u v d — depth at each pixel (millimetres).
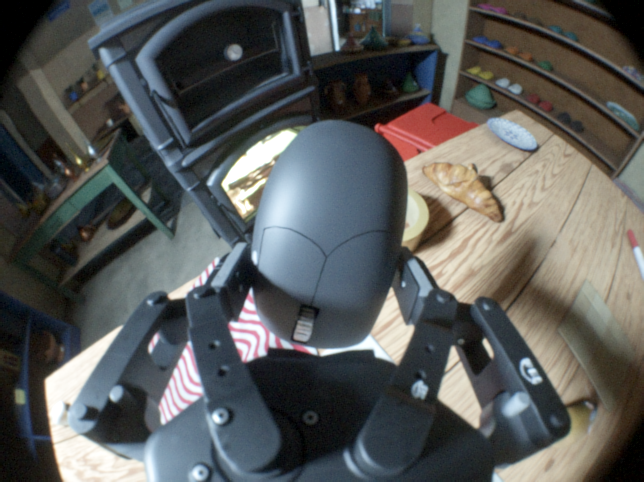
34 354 726
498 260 280
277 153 1400
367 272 93
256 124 799
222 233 1010
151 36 368
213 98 768
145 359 55
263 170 1151
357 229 87
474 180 306
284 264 93
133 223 1242
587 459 93
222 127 722
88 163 929
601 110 730
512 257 279
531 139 408
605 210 290
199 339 53
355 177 86
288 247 91
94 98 2166
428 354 52
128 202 1369
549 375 182
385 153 91
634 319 165
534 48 920
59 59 1314
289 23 603
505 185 355
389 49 1297
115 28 270
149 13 307
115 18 268
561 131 1121
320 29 3473
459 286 270
